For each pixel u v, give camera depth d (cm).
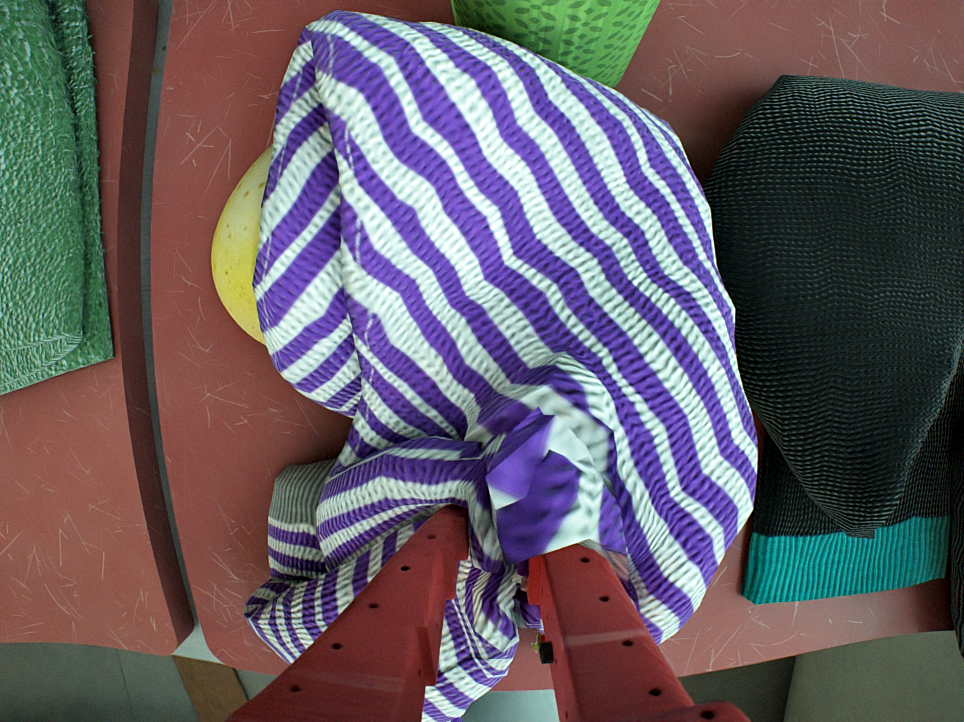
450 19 15.0
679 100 15.0
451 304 10.8
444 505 11.5
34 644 115.7
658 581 8.8
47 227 14.0
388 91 8.5
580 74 11.8
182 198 15.7
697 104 15.0
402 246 9.8
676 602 8.8
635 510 9.0
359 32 8.3
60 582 17.0
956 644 63.6
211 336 16.0
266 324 10.7
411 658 6.5
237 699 112.3
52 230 14.1
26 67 13.4
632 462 9.1
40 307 13.8
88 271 15.2
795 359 12.1
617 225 10.8
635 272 10.5
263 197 9.9
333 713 5.2
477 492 9.4
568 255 10.7
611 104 10.5
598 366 9.5
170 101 15.5
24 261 13.9
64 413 16.4
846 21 14.5
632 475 9.1
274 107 15.4
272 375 16.0
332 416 16.0
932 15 14.3
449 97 8.9
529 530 8.2
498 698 24.8
